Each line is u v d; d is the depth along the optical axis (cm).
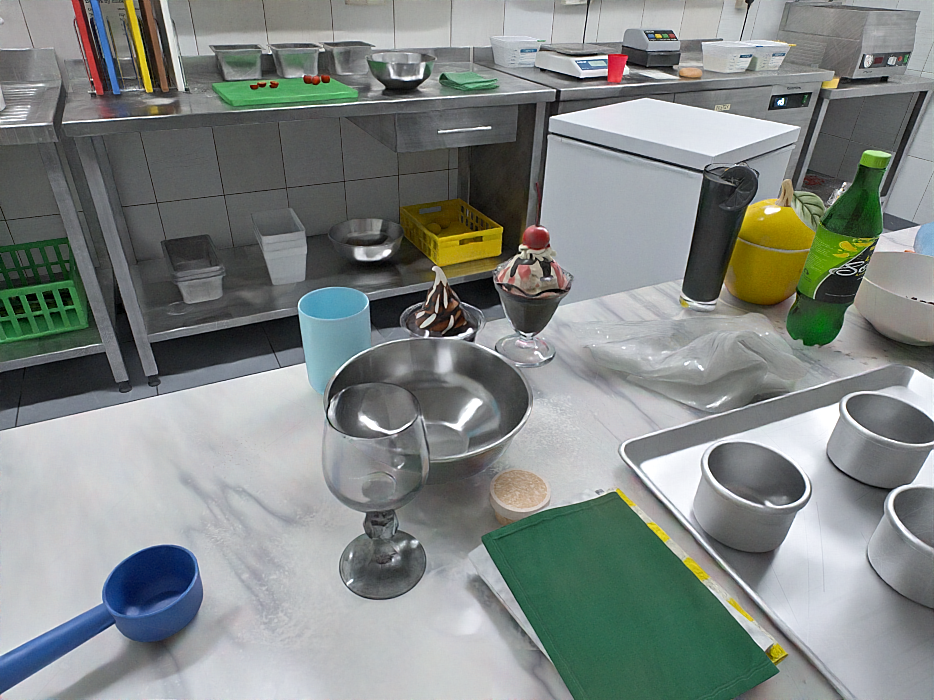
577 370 72.0
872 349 77.7
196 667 41.3
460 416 62.2
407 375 63.7
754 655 39.7
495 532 47.9
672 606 42.9
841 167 378.5
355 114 196.3
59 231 239.4
